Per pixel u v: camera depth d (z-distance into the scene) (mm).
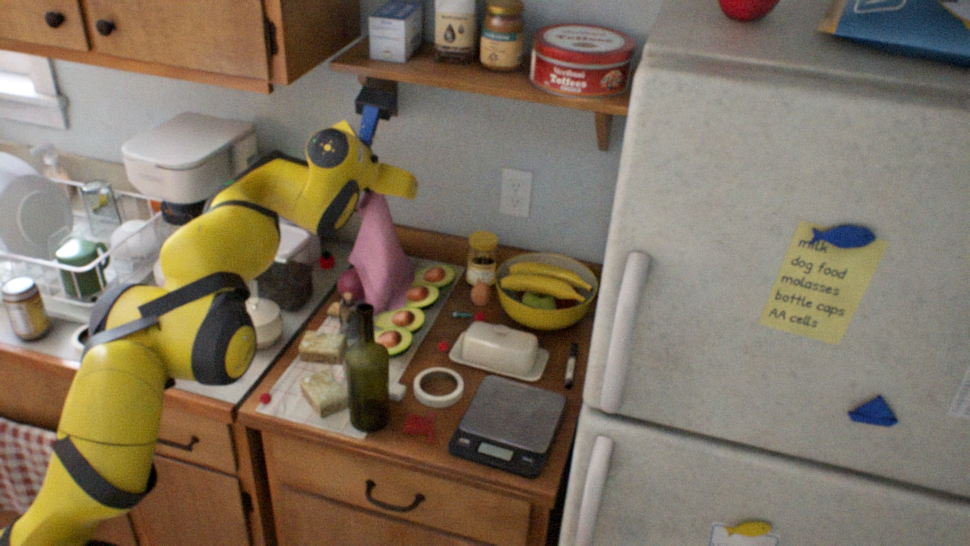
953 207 774
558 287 1636
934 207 779
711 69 800
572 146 1659
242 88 1443
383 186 1464
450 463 1366
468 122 1701
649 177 851
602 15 1499
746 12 910
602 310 963
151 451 950
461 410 1476
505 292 1728
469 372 1566
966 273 804
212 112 1887
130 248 1797
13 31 1514
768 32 910
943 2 828
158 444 1614
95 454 898
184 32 1402
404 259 1713
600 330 979
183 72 1462
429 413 1459
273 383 1515
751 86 774
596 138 1634
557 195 1731
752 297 891
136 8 1405
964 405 884
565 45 1389
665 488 1087
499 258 1842
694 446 1035
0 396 1693
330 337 1580
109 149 2047
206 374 977
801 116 770
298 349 1602
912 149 756
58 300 1696
